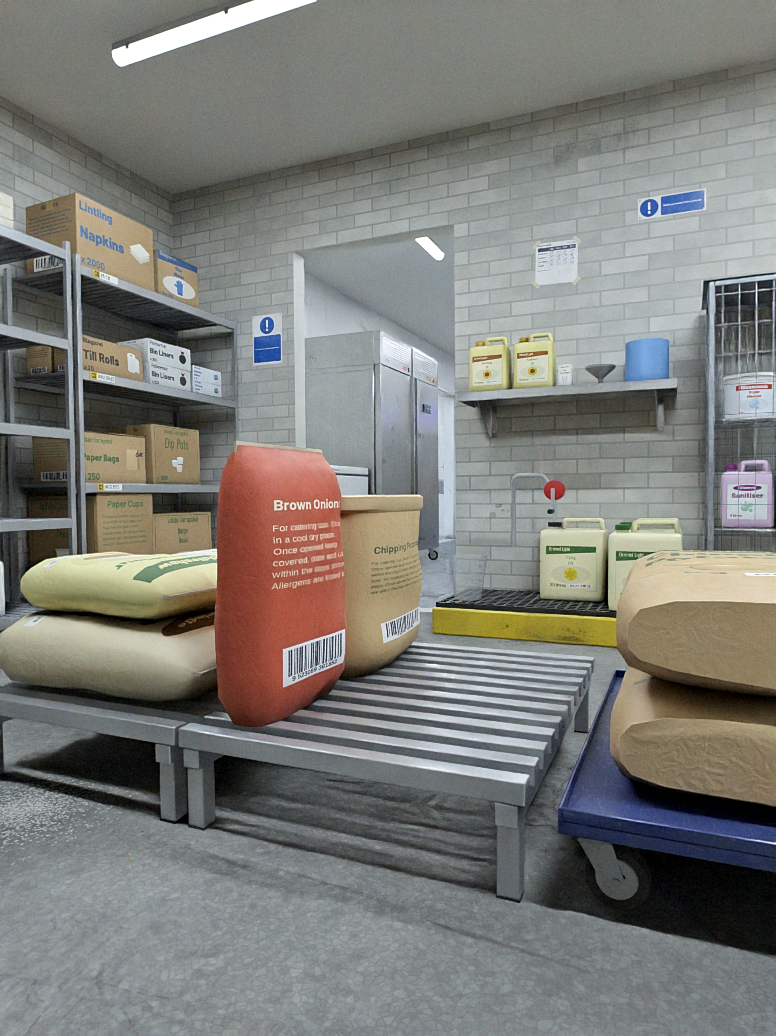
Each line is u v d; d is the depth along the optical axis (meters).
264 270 4.160
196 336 4.378
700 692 1.100
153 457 3.669
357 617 1.673
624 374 3.365
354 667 1.681
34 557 3.415
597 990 0.895
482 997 0.885
